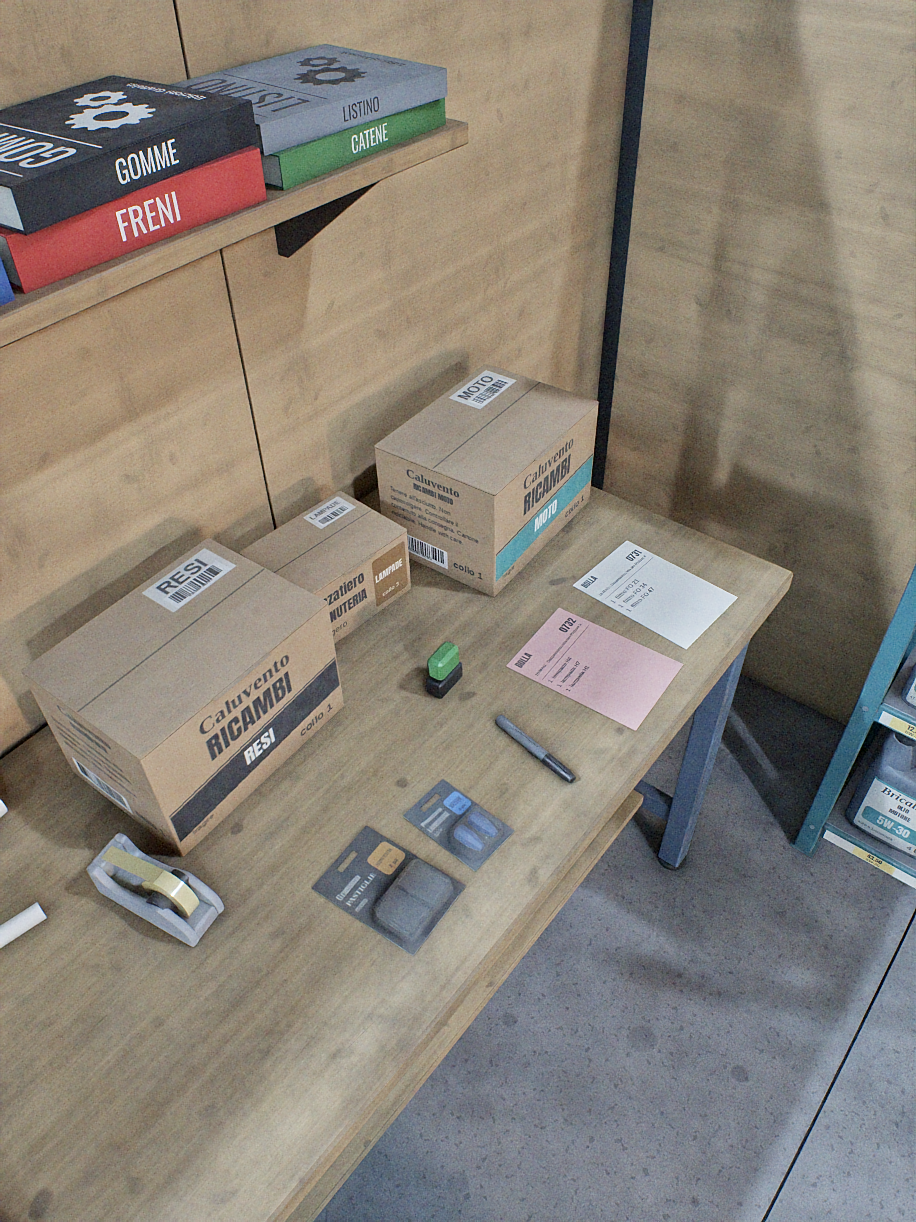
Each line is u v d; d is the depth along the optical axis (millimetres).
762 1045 1758
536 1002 1832
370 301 1444
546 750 1226
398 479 1407
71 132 808
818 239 1685
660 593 1438
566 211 1772
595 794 1174
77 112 855
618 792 1177
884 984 1837
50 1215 839
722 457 2100
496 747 1231
